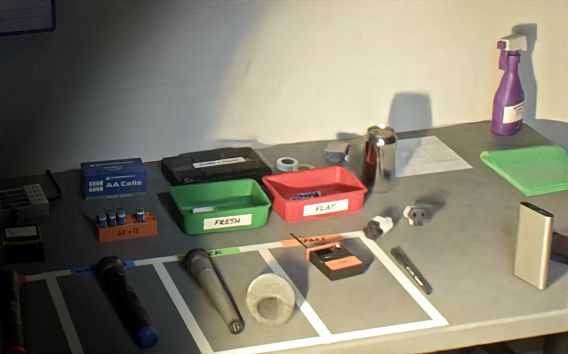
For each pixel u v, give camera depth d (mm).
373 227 2322
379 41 2735
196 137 2714
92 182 2505
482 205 2452
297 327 2064
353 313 2100
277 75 2709
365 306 2119
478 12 2765
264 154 2700
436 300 2131
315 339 2029
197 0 2615
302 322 2078
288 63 2705
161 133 2693
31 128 2626
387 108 2792
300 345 2014
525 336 2091
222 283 2202
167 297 2163
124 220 2355
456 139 2746
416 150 2698
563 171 2568
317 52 2712
